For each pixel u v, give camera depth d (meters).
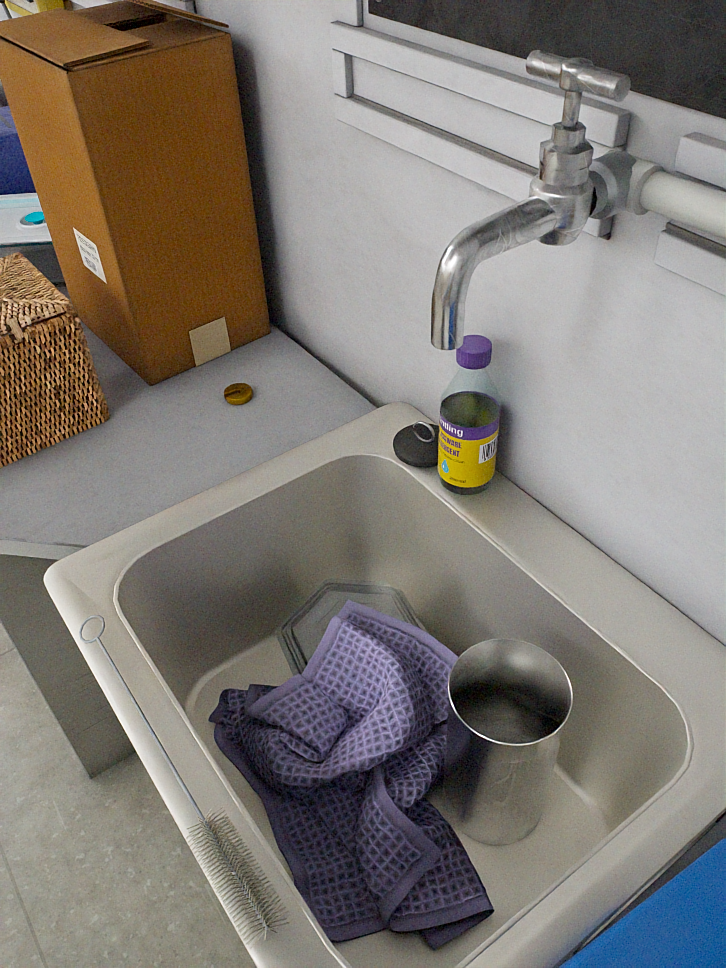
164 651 0.761
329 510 0.820
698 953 0.354
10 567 1.016
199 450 0.836
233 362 0.953
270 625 0.853
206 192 0.838
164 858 1.250
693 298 0.498
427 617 0.845
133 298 0.849
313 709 0.711
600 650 0.628
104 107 0.728
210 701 0.806
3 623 1.059
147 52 0.726
